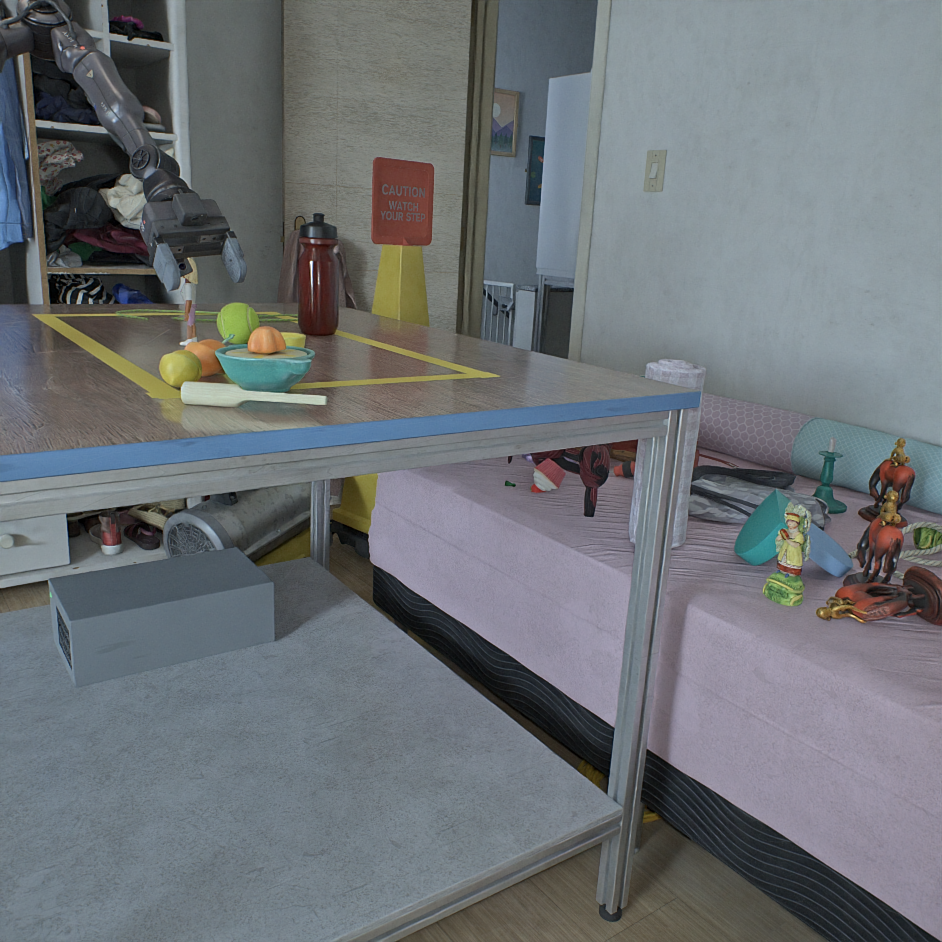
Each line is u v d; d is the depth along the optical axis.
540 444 1.078
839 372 2.176
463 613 1.908
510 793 1.393
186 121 2.443
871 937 1.185
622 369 2.780
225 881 1.177
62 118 2.265
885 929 1.167
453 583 1.918
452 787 1.400
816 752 1.212
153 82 2.628
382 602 2.217
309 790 1.373
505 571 1.755
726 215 2.392
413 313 2.739
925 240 1.968
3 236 2.249
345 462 0.934
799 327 2.251
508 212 5.926
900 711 1.107
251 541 2.402
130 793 1.343
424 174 2.729
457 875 1.211
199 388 0.935
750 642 1.283
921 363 2.008
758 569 1.514
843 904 1.215
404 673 1.745
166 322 1.626
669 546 1.274
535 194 6.015
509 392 1.122
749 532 1.539
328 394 1.046
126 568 1.835
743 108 2.309
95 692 1.616
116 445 0.776
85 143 2.725
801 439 2.079
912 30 1.936
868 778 1.150
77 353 1.236
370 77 3.063
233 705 1.598
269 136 3.089
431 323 3.422
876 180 2.042
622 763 1.365
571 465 2.029
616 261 2.746
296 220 3.078
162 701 1.598
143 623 1.670
